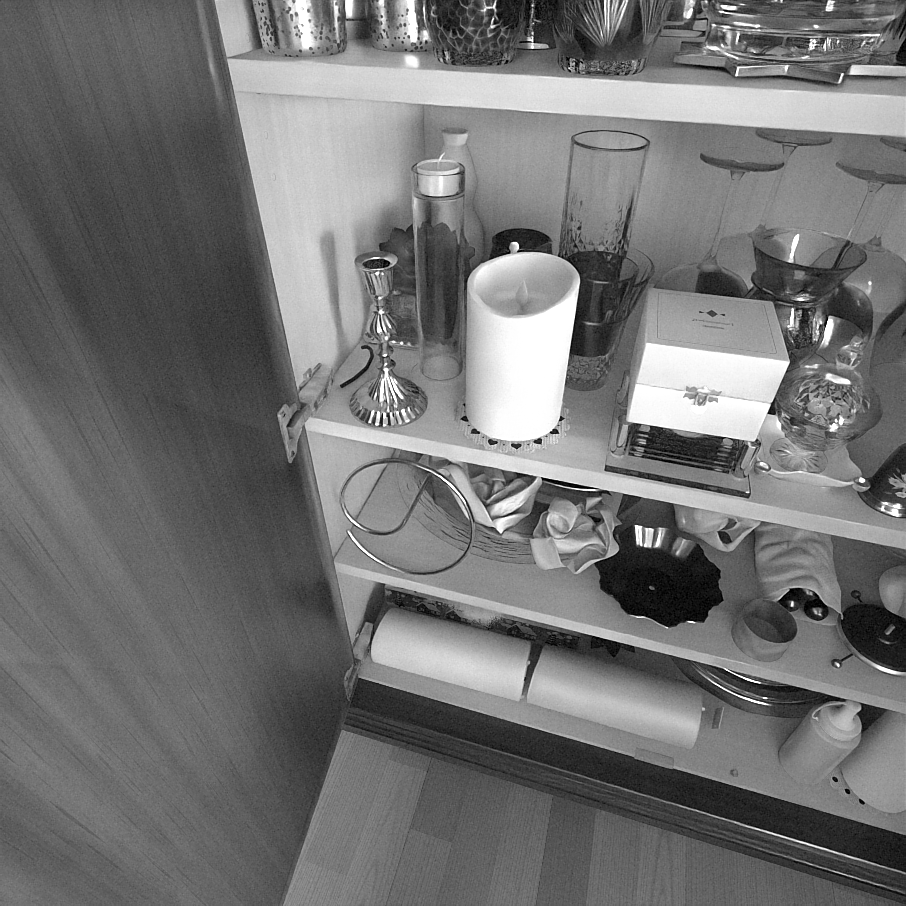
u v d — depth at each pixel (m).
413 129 0.773
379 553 0.793
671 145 0.739
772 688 0.896
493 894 0.864
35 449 0.287
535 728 0.899
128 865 0.405
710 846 0.910
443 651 0.896
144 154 0.334
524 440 0.580
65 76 0.277
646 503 0.863
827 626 0.711
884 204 0.716
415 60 0.408
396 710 0.920
